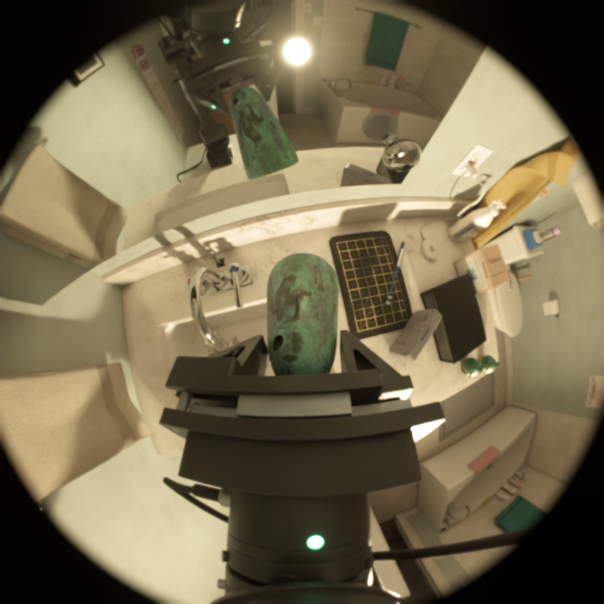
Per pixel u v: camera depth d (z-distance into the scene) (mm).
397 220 514
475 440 1059
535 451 614
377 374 67
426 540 649
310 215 435
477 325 409
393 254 498
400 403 64
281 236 507
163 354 478
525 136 116
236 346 109
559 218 455
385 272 492
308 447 54
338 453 52
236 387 70
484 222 369
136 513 220
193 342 632
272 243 504
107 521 124
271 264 498
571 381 433
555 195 264
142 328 480
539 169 155
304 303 132
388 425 53
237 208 372
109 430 247
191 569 194
